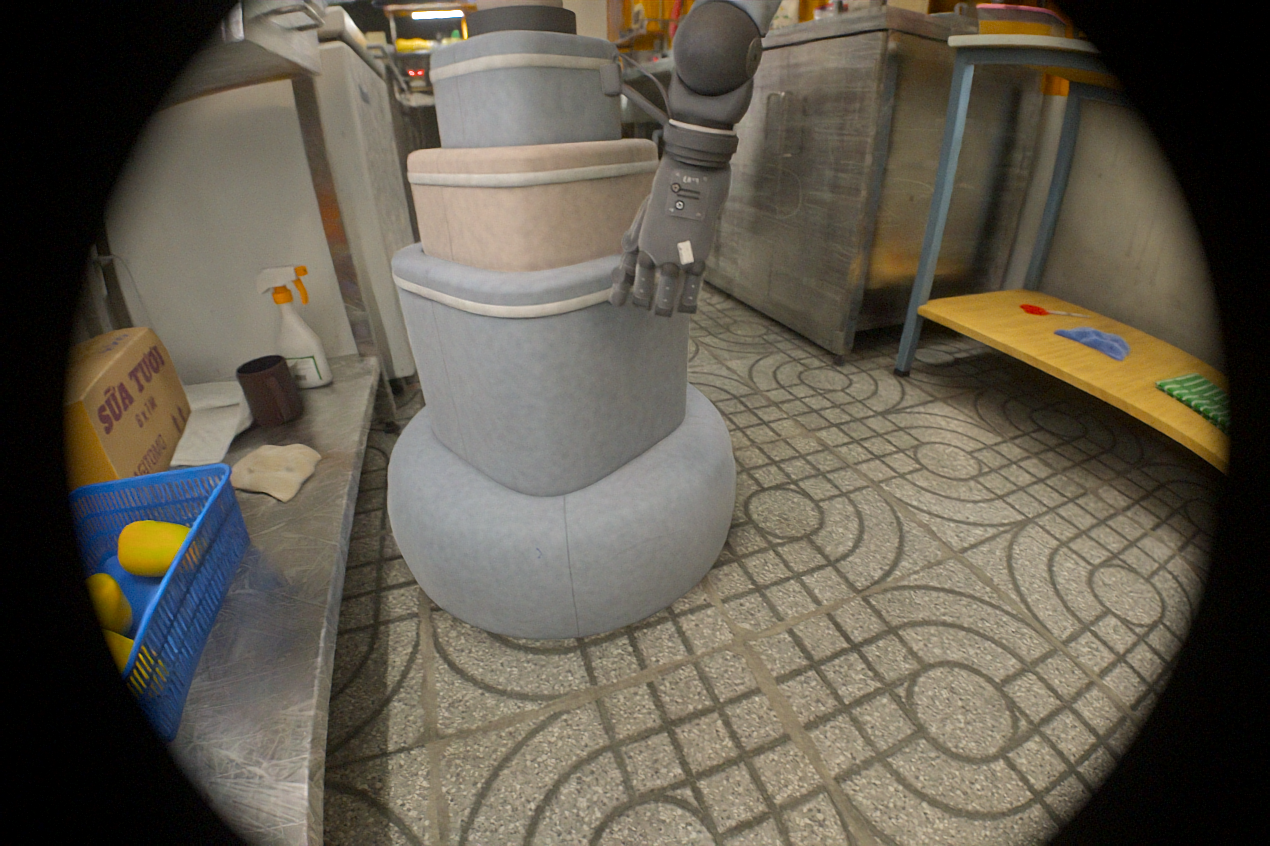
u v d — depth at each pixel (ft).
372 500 3.008
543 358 1.788
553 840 1.506
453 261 1.934
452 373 2.044
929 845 1.429
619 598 2.107
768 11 1.201
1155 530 2.596
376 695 1.935
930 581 2.412
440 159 1.731
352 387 2.949
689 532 2.201
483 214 1.701
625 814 1.580
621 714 1.893
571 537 1.983
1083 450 3.337
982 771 1.619
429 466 2.301
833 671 2.025
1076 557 2.480
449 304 1.817
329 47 2.797
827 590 2.394
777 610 2.303
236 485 2.096
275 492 2.053
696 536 2.241
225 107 2.716
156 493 1.669
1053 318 3.818
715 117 1.309
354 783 1.626
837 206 4.027
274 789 1.065
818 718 1.855
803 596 2.368
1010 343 3.344
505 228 1.696
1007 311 3.936
